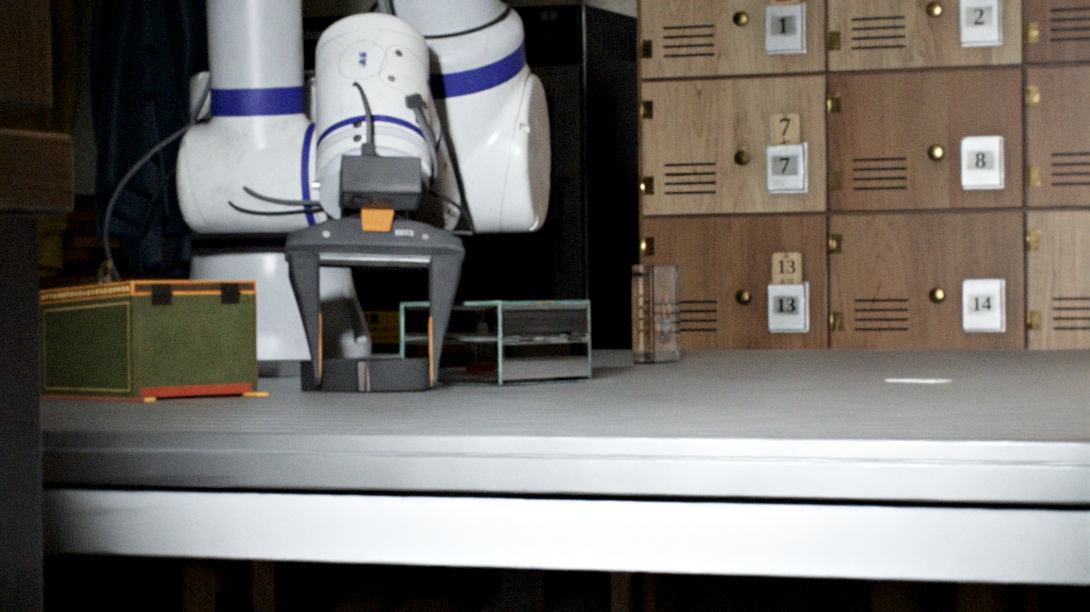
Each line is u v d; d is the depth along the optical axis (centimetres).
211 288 219.0
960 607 405.4
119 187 267.7
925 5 400.7
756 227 410.3
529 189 269.0
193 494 169.5
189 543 169.7
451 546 163.0
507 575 361.3
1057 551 149.5
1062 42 393.5
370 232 233.1
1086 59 392.3
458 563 162.9
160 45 469.1
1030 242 395.4
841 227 405.5
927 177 400.8
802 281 407.0
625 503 158.9
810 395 212.5
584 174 423.6
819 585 413.2
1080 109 392.7
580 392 222.1
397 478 163.2
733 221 411.6
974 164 396.4
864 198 404.2
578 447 159.3
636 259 444.7
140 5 469.5
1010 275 396.5
